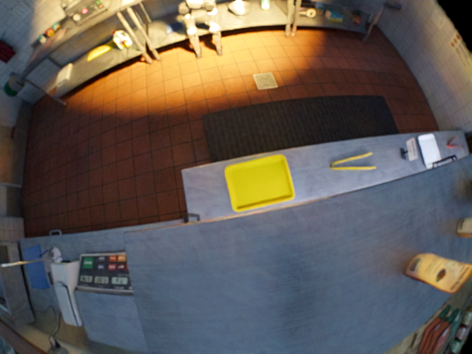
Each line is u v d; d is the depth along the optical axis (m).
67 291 0.662
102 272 0.670
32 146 2.353
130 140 1.849
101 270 0.676
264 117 1.558
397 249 0.193
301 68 1.518
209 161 1.634
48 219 2.049
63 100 2.275
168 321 0.275
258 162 0.706
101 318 0.594
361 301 0.202
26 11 0.849
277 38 1.612
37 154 2.276
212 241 0.275
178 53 1.867
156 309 0.282
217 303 0.262
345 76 1.388
